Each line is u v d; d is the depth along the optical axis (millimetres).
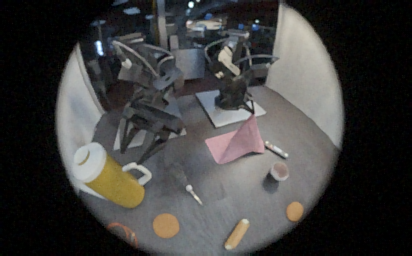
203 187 381
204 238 246
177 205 329
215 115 666
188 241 238
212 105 744
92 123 581
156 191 362
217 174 419
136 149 498
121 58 130
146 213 297
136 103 234
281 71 855
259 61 2880
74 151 353
